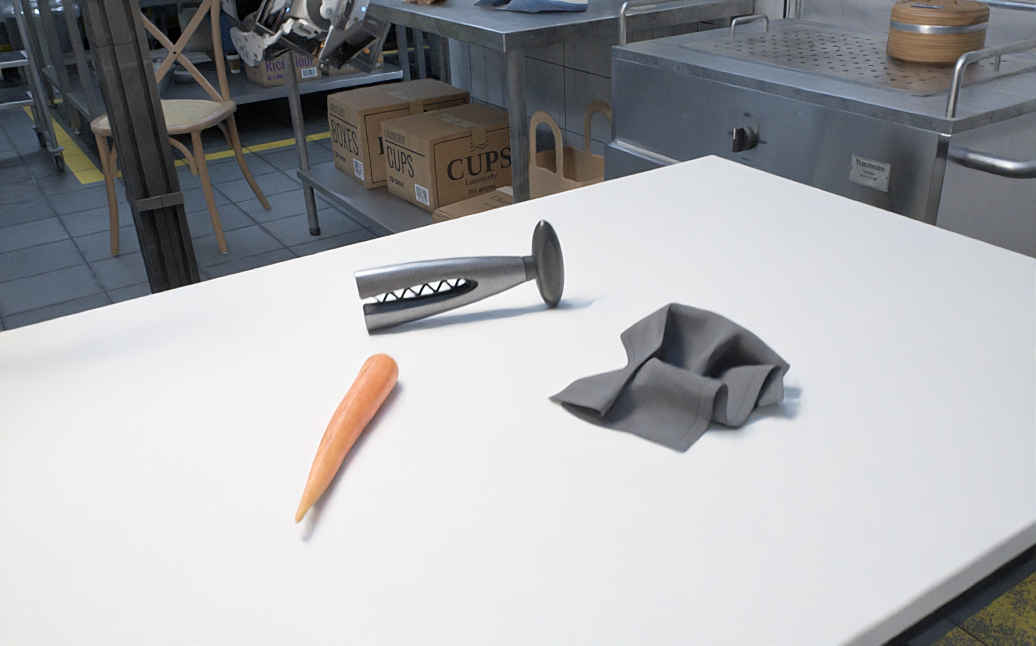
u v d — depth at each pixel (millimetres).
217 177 4024
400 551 598
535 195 2340
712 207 1147
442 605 554
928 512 614
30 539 622
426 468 678
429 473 673
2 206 3776
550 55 2955
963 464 660
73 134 4770
